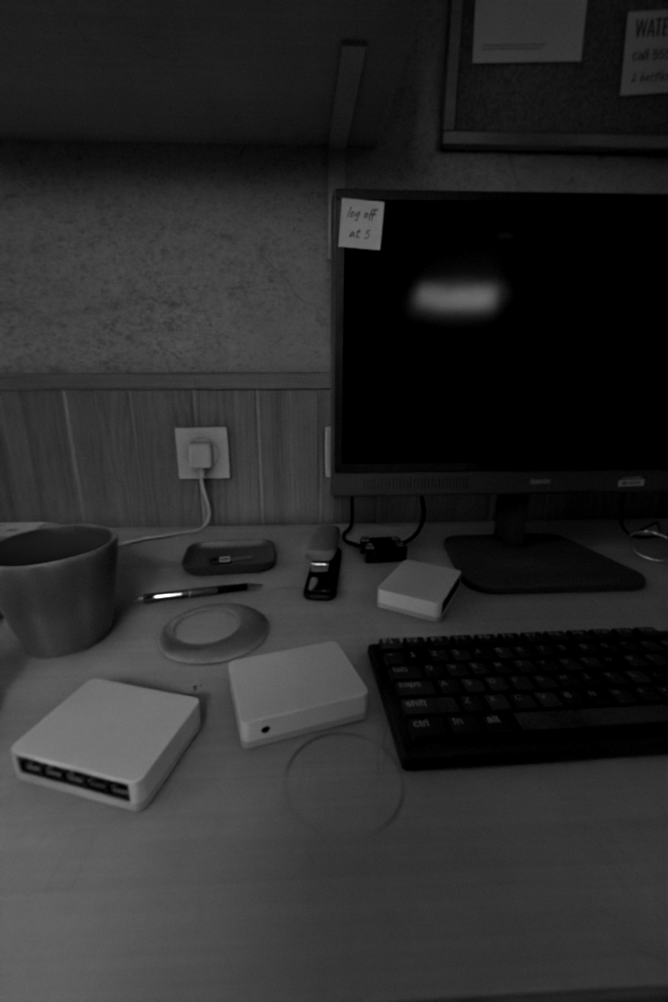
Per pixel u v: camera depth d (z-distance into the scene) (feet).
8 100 1.648
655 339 1.659
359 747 0.953
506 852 0.740
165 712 0.955
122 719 0.936
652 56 1.916
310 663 1.119
